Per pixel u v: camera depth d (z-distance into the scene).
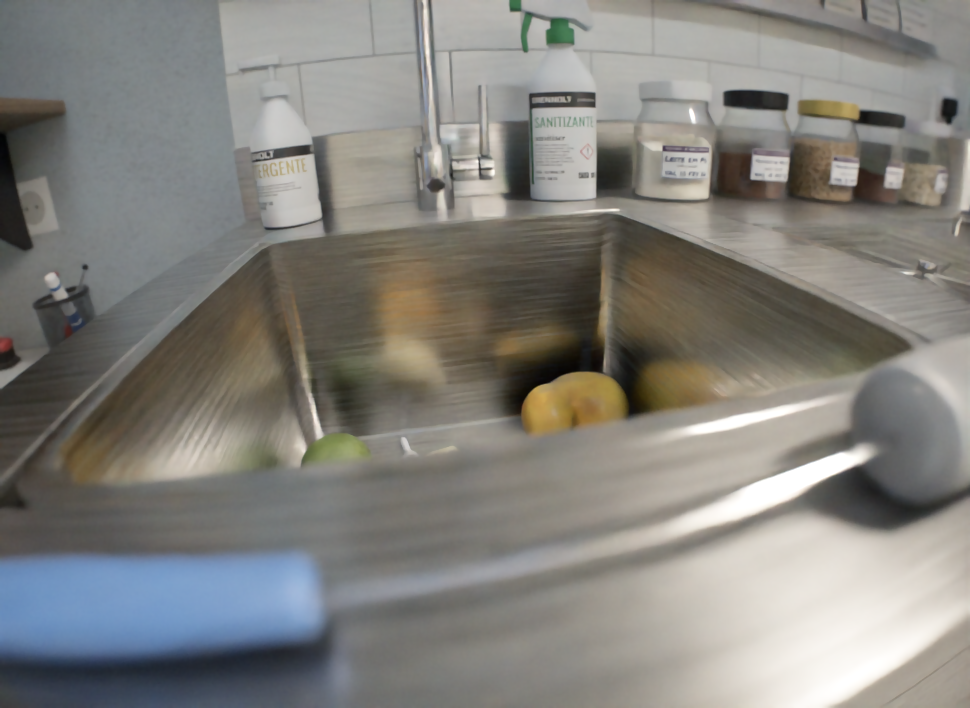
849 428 0.108
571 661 0.071
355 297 0.471
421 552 0.096
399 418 0.538
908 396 0.085
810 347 0.239
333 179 0.597
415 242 0.459
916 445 0.084
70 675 0.063
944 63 0.660
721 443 0.123
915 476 0.084
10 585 0.062
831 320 0.221
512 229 0.469
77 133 0.509
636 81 0.616
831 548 0.085
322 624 0.080
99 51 0.472
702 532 0.095
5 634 0.056
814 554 0.084
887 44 0.621
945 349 0.090
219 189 0.586
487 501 0.110
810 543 0.087
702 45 0.604
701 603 0.079
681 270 0.369
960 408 0.075
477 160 0.520
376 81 0.565
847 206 0.550
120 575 0.067
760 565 0.084
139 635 0.062
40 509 0.104
